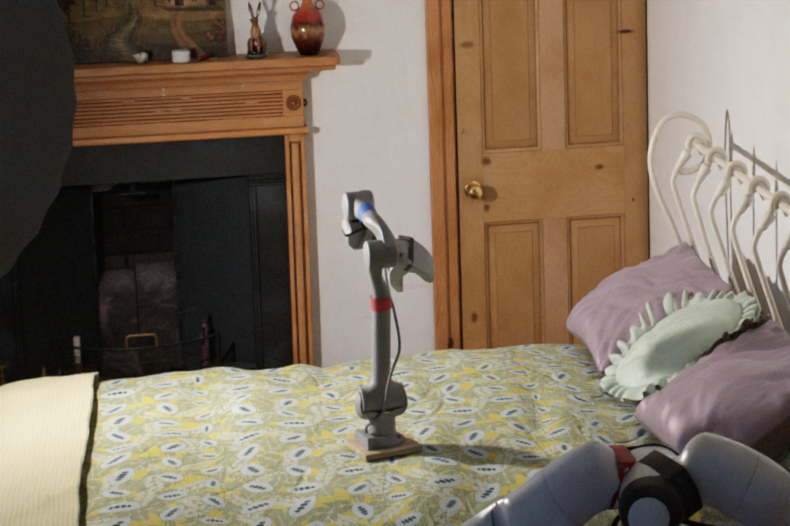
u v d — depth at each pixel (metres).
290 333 7.415
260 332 7.386
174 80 7.136
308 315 7.387
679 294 6.092
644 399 5.545
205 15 7.160
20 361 7.224
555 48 7.483
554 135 7.532
